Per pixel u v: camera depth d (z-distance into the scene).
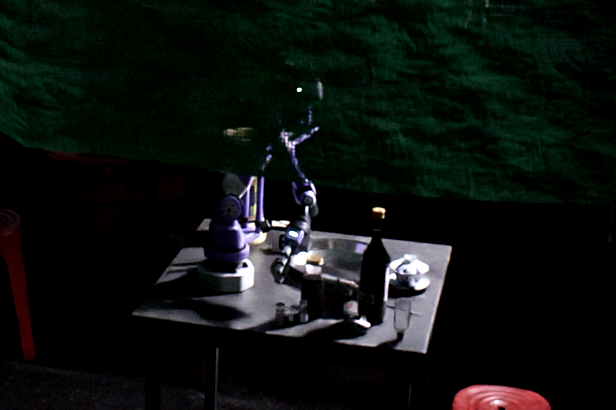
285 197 5.102
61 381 4.750
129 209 5.014
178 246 4.772
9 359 4.901
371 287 3.421
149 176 5.040
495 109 1.752
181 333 3.485
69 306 5.178
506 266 4.964
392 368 3.357
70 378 4.776
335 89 1.789
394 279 3.709
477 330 5.243
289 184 5.089
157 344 3.503
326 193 5.064
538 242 4.920
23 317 4.888
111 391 4.692
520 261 4.949
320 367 4.917
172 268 3.776
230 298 3.586
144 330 5.189
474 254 4.983
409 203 5.000
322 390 4.740
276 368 4.903
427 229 5.004
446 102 1.761
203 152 1.868
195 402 4.632
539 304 4.964
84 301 5.116
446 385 4.785
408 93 1.767
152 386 3.530
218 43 1.822
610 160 1.742
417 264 3.652
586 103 1.736
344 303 3.518
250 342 3.441
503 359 4.992
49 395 4.644
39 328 5.171
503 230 4.941
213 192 5.161
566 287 4.929
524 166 1.756
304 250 3.530
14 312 5.305
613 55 1.719
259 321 3.449
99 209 4.978
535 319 4.978
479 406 3.650
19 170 7.001
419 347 3.313
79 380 4.764
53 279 5.642
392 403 4.650
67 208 5.020
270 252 3.912
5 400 4.593
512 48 1.737
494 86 1.748
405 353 3.298
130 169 4.955
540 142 1.750
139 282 5.186
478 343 5.128
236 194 3.602
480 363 4.959
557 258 4.915
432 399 4.680
